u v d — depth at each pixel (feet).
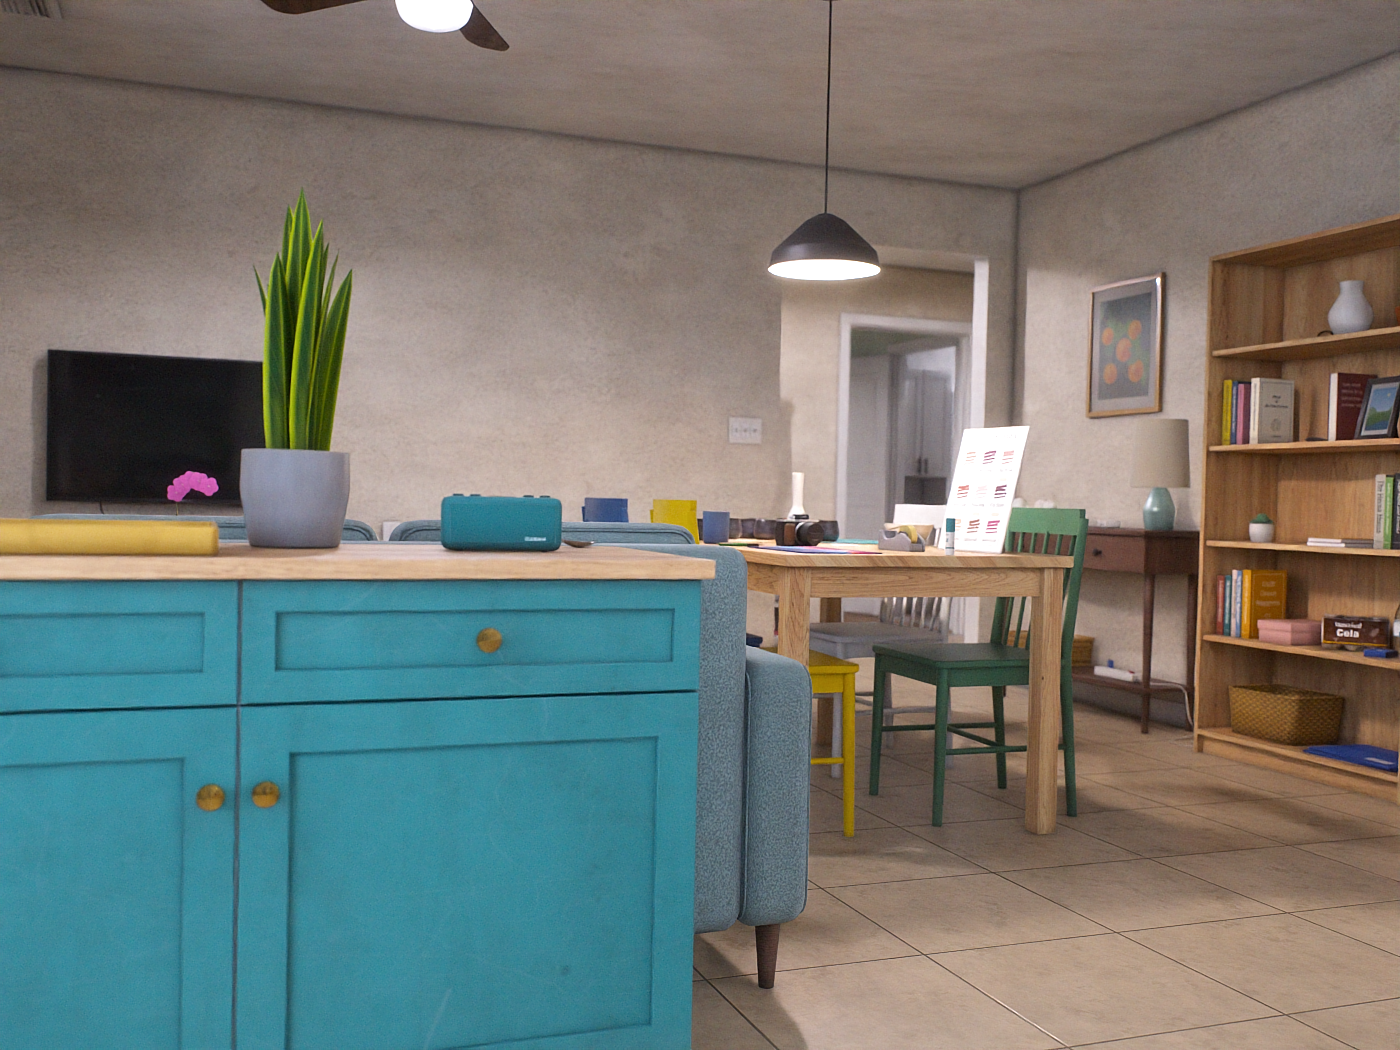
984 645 13.192
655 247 19.218
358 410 17.804
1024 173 20.276
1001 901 9.649
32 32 14.955
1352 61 14.929
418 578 5.307
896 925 9.045
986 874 10.346
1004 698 19.836
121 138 16.682
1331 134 15.434
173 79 16.560
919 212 20.734
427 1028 5.444
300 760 5.235
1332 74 15.386
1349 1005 7.763
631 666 5.684
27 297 16.360
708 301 19.532
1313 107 15.690
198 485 12.143
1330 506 15.331
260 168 17.276
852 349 35.410
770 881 7.601
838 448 27.971
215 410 16.815
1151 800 13.110
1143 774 14.386
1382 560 14.647
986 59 15.136
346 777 5.299
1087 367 19.522
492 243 18.377
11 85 16.231
